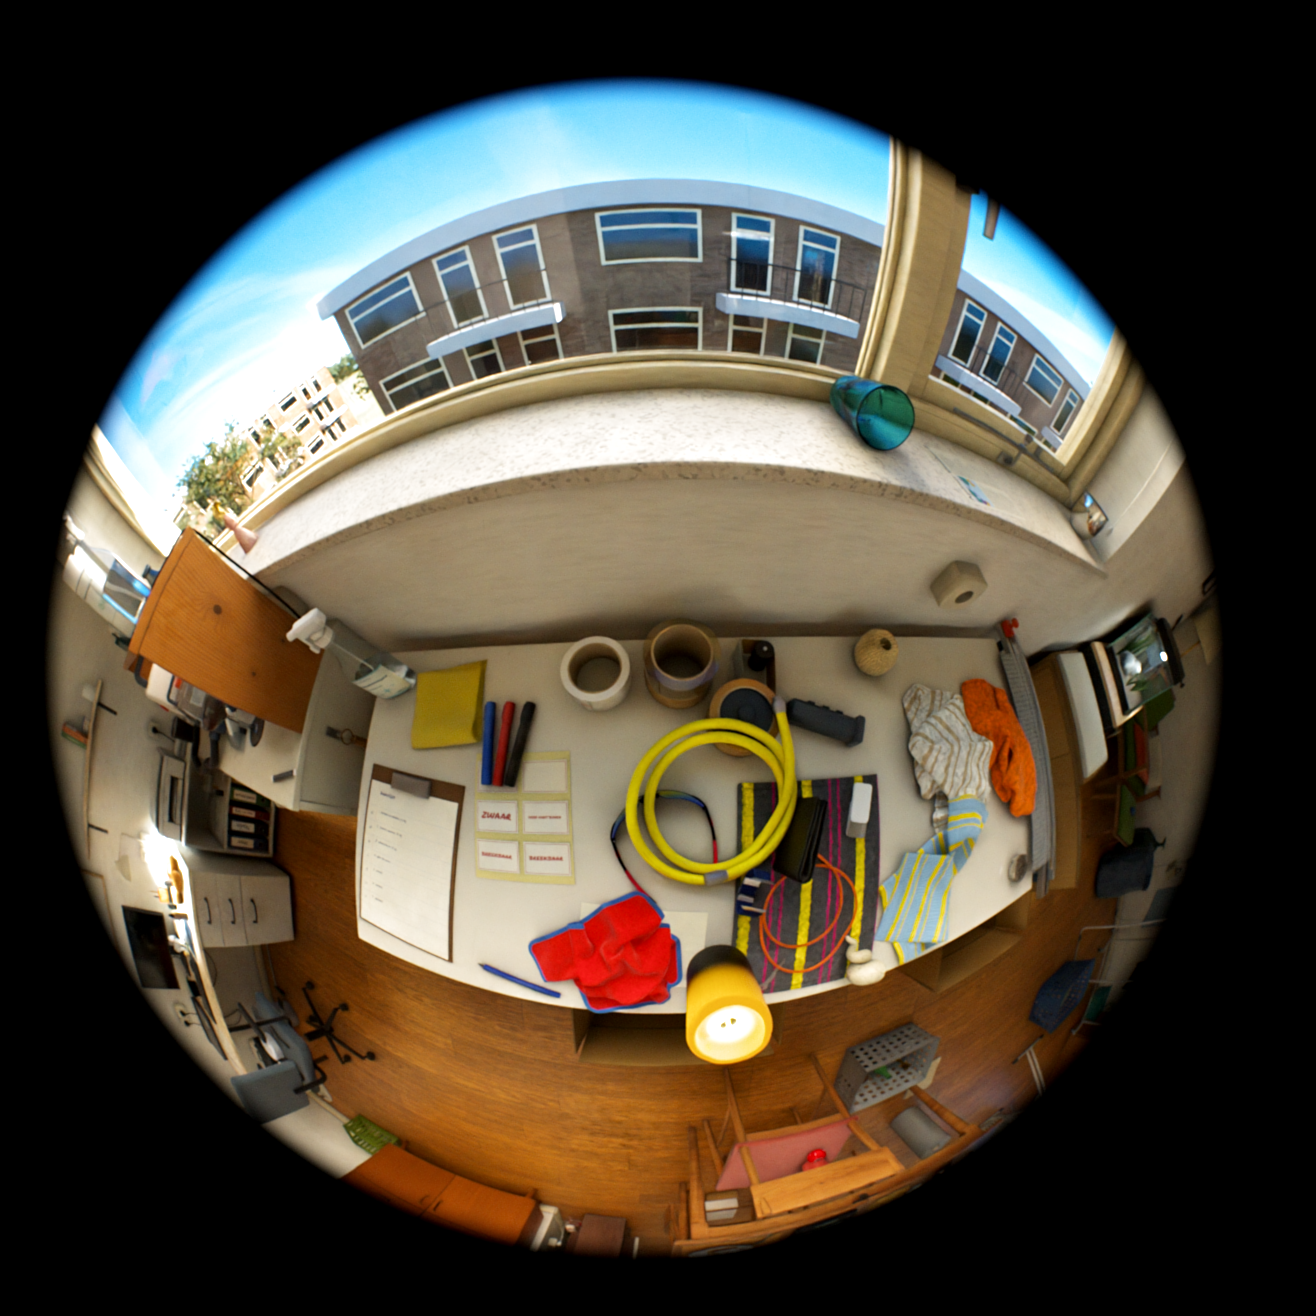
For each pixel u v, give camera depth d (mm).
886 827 394
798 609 532
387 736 519
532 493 327
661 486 324
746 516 356
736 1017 208
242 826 850
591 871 417
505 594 500
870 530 348
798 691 498
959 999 518
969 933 539
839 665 509
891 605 497
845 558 404
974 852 338
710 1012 211
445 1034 717
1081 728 400
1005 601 423
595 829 441
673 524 375
